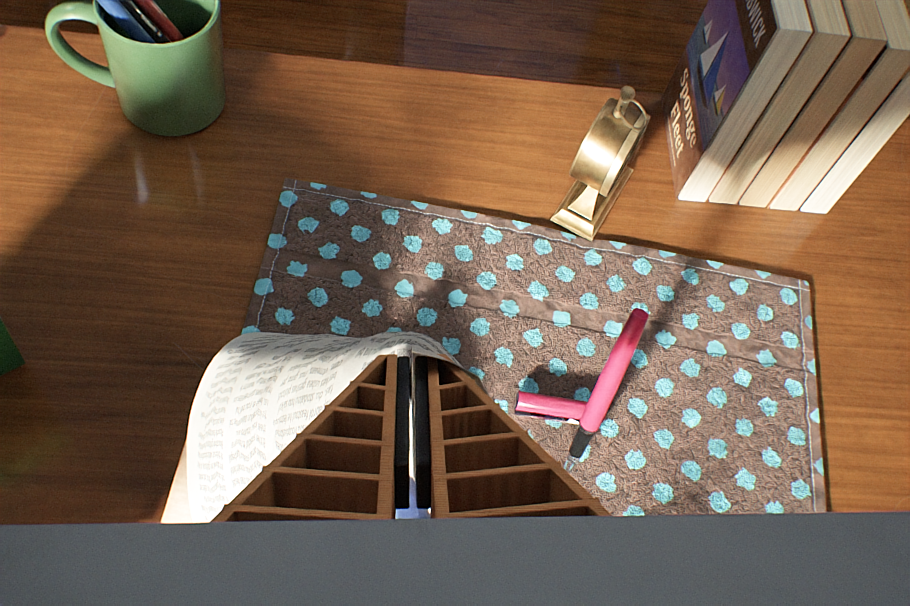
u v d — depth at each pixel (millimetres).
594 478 591
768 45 584
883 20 595
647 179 726
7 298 597
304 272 634
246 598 59
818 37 576
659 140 748
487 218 679
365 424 129
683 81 723
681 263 685
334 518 102
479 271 656
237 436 264
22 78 686
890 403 656
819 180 700
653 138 748
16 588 60
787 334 667
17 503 535
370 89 730
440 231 668
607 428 609
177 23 680
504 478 112
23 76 687
